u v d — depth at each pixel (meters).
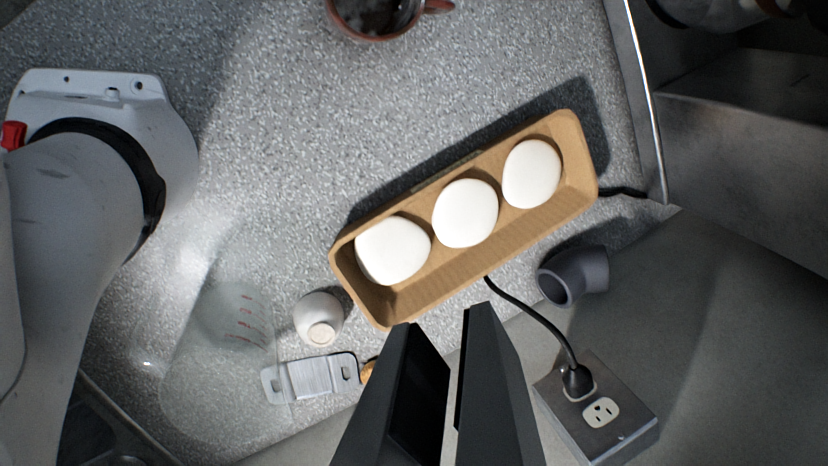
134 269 0.434
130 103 0.308
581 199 0.517
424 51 0.436
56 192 0.192
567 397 0.418
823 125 0.275
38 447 0.136
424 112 0.462
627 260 0.605
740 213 0.421
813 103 0.304
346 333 0.542
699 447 0.346
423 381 0.103
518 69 0.470
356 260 0.502
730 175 0.411
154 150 0.325
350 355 0.550
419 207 0.499
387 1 0.399
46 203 0.187
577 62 0.486
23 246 0.179
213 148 0.414
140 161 0.285
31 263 0.181
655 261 0.576
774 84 0.361
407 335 0.107
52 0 0.307
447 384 0.115
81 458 0.520
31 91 0.325
